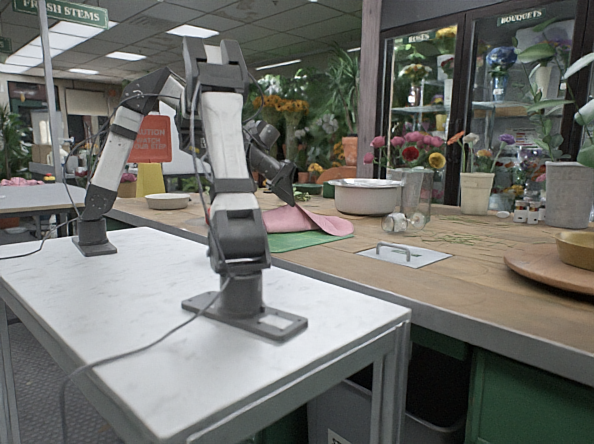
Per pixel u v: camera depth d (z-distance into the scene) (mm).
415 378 1208
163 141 2301
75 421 1759
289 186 1194
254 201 616
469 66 3097
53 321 598
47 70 3563
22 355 2299
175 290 728
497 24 2932
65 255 948
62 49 7365
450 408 1136
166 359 495
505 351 580
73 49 7395
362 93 3849
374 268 847
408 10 3433
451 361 1123
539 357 549
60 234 3668
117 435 1676
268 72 8386
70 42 6848
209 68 656
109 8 5123
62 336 552
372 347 593
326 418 1027
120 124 987
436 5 3260
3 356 1034
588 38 2564
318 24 5660
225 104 649
